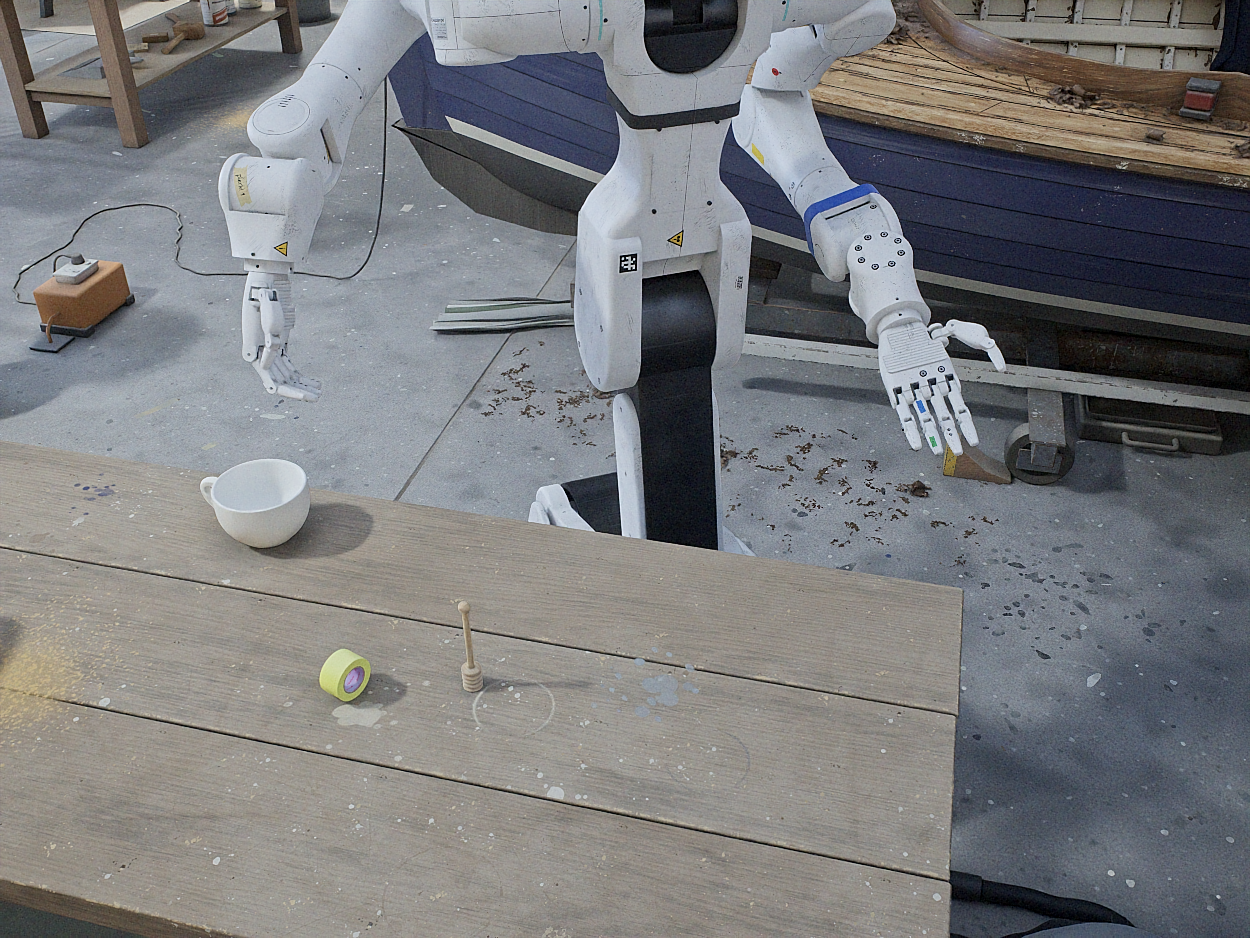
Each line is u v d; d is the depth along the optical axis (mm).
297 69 5758
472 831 1086
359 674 1225
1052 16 3833
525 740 1174
